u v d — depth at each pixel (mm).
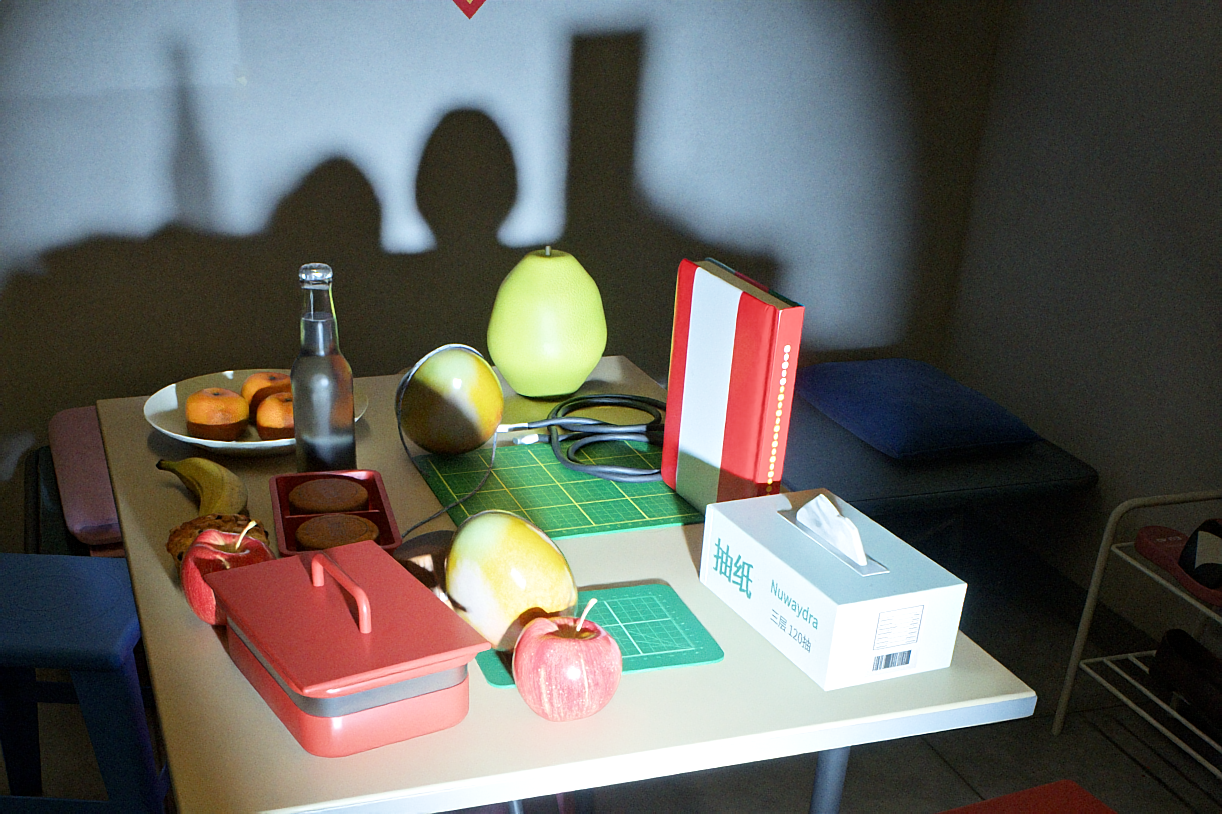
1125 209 2368
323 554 981
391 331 2632
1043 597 2725
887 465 2486
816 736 977
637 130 2549
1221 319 2199
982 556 2901
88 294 2460
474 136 2483
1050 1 2473
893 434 2438
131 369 2548
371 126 2431
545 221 2595
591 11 2422
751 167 2639
